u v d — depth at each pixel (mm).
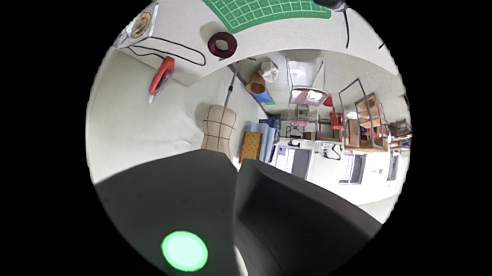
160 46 126
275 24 110
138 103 251
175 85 471
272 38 161
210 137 524
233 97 1161
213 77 794
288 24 99
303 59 671
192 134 689
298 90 705
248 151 1245
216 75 823
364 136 1201
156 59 181
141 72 200
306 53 575
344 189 1376
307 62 688
